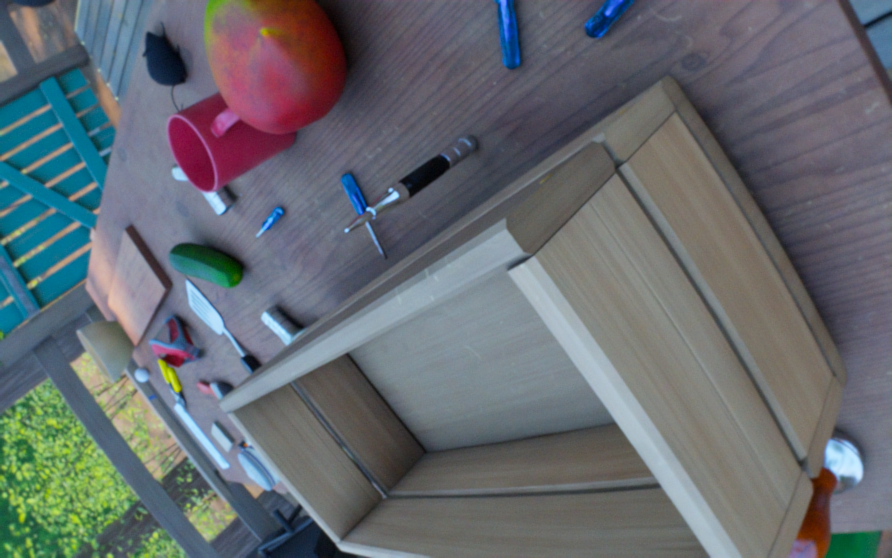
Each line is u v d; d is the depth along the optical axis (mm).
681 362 243
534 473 483
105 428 2582
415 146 496
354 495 650
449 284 255
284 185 660
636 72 341
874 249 294
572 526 379
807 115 286
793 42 271
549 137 408
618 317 232
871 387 335
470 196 487
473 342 533
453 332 544
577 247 232
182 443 2355
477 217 345
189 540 2650
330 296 726
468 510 502
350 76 500
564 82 377
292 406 647
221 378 1240
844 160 283
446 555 454
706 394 246
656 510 333
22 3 2280
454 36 411
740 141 321
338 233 641
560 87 381
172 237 985
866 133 268
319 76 434
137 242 1101
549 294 221
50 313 2480
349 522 637
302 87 432
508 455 549
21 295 2419
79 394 2554
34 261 2518
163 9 633
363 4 447
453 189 495
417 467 682
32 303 2443
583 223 238
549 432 533
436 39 422
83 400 2558
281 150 595
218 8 397
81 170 2734
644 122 282
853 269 309
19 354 2363
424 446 708
